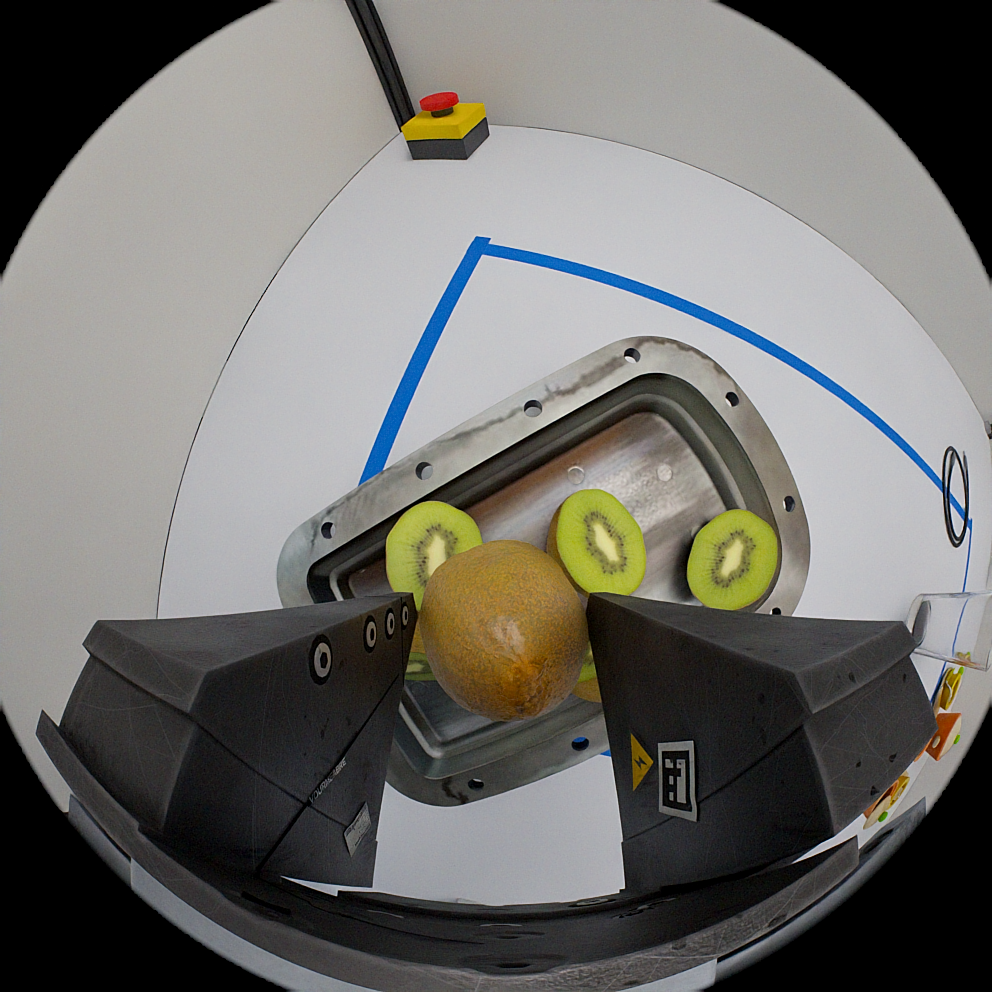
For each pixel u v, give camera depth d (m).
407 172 0.292
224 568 0.251
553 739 0.176
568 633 0.095
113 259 0.109
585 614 0.110
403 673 0.094
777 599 0.171
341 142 0.250
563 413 0.200
